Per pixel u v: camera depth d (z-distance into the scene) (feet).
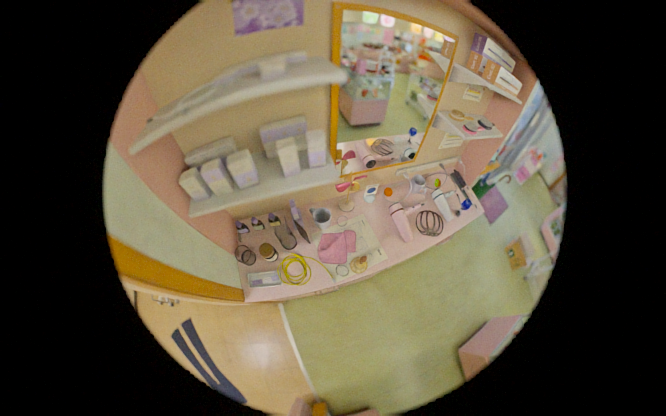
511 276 4.165
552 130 5.832
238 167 1.353
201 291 1.171
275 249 2.603
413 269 4.973
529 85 1.109
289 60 1.028
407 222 2.694
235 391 2.018
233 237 2.494
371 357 3.308
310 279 2.365
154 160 0.897
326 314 4.194
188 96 0.884
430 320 3.871
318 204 3.101
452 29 1.014
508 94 1.229
